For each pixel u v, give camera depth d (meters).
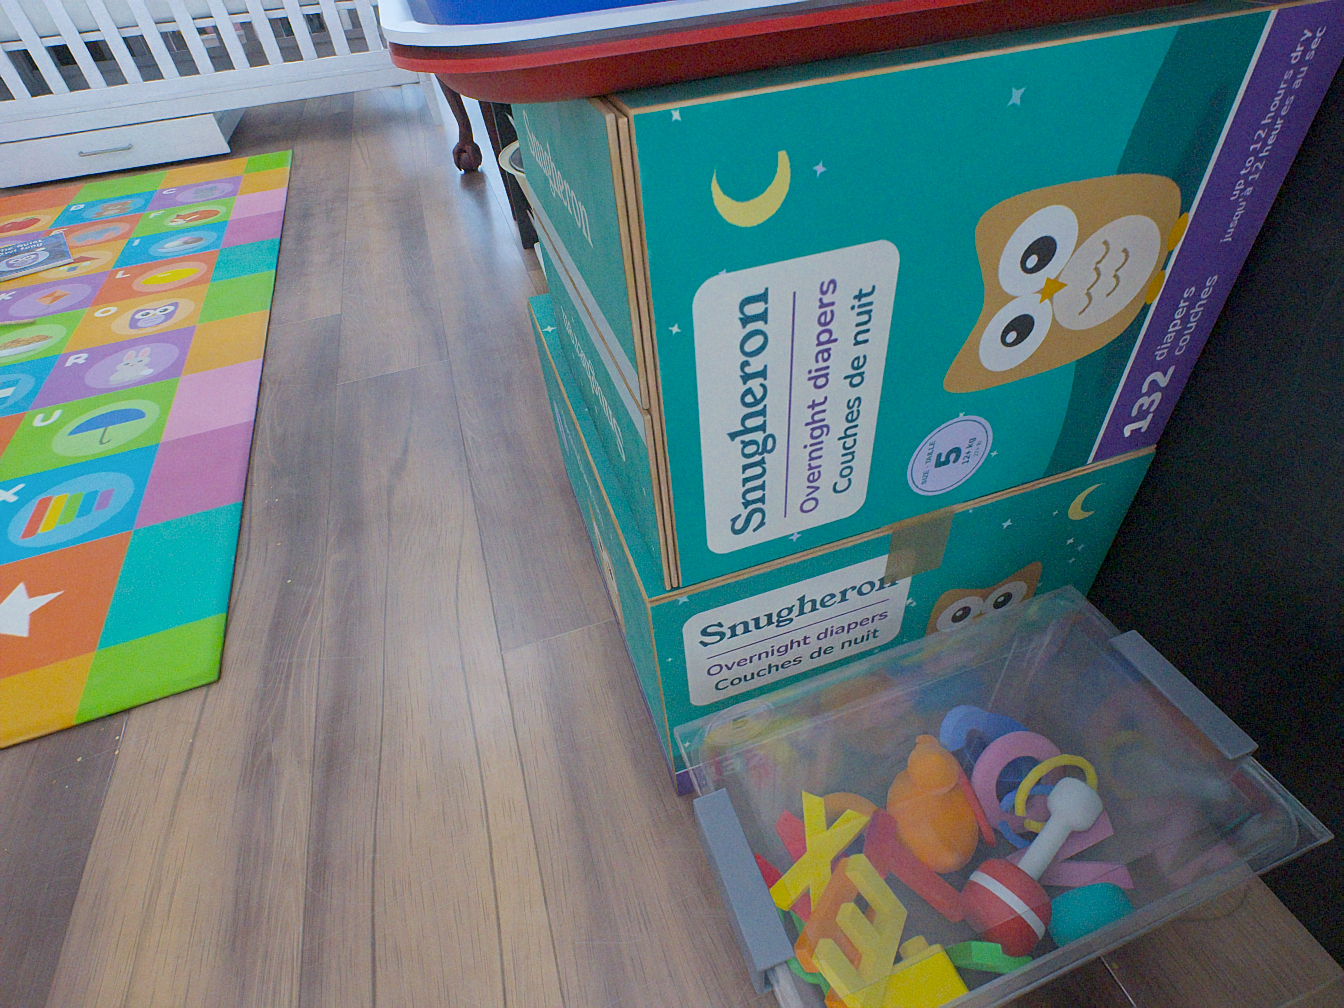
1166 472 0.529
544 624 0.781
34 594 0.862
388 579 0.849
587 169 0.325
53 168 2.198
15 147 2.139
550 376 0.734
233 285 1.523
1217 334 0.464
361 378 1.206
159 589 0.853
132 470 1.040
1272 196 0.403
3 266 1.676
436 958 0.545
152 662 0.771
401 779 0.657
